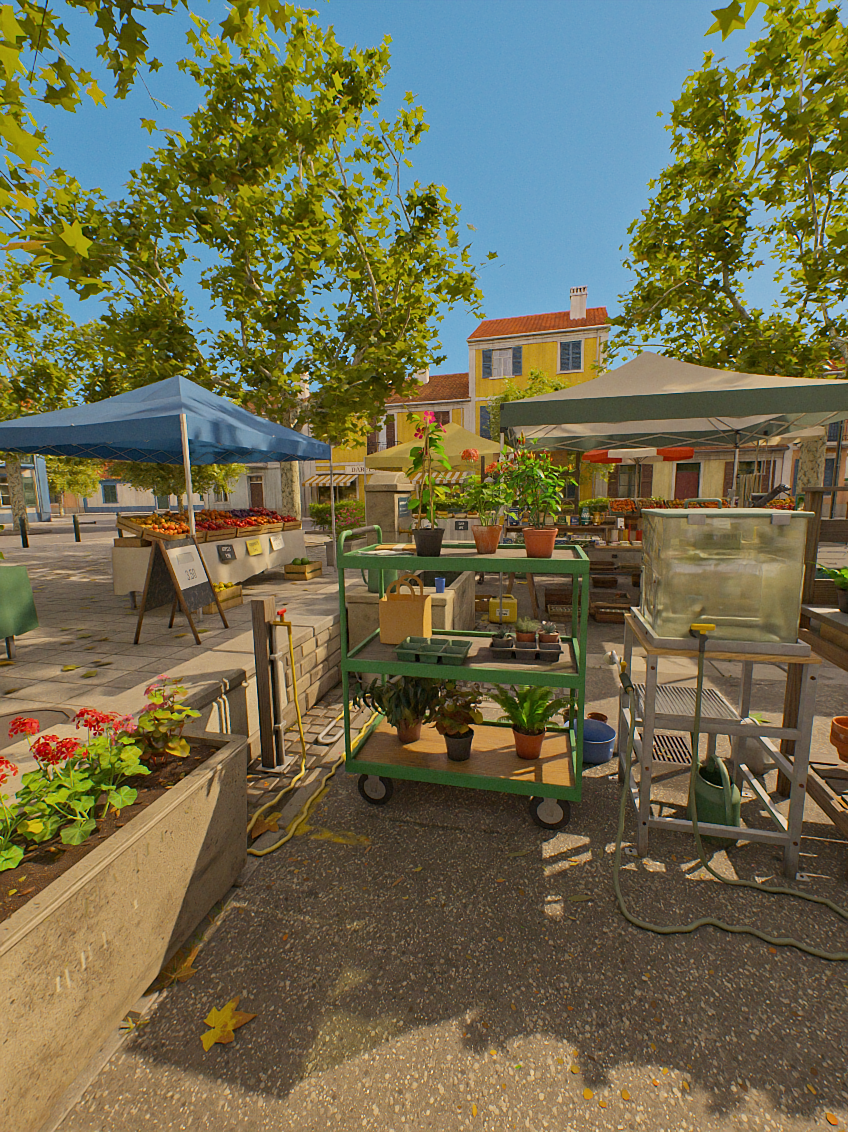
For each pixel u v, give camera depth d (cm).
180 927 137.9
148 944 126.2
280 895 161.1
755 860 173.2
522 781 185.5
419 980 132.2
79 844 118.6
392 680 327.9
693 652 161.2
